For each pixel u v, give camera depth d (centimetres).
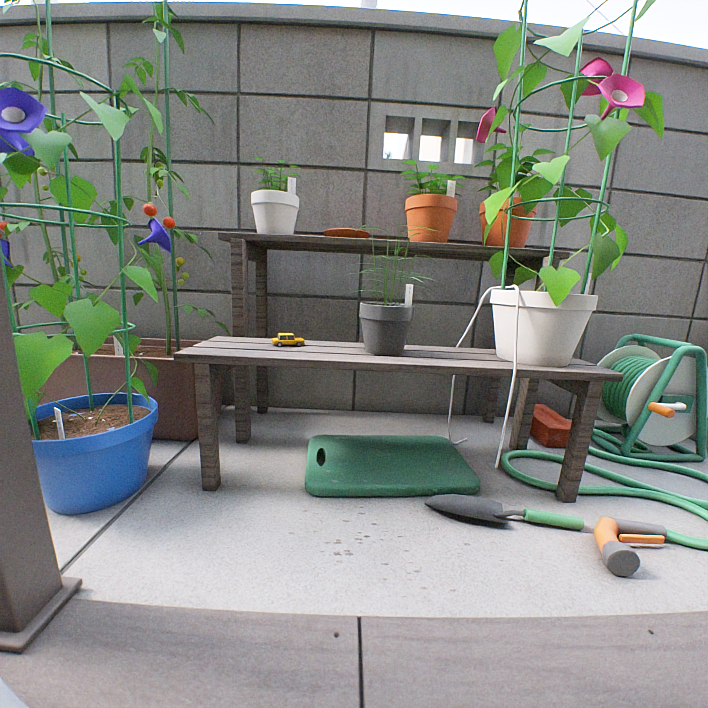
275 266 105.6
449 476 73.5
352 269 106.0
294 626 41.0
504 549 56.2
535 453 88.4
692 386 86.2
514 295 64.9
